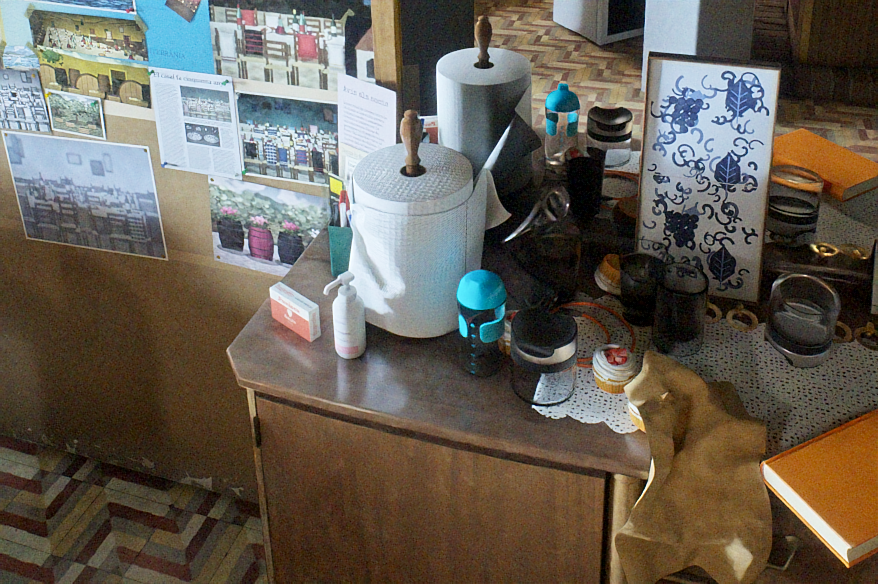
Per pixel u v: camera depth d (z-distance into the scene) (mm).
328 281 1649
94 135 2090
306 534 1526
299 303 1500
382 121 1689
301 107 1889
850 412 1331
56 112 2103
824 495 1160
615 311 1552
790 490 1178
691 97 1540
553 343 1338
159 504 2323
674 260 1592
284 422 1459
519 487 1347
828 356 1440
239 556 2180
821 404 1346
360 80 1704
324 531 1508
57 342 2360
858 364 1422
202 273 2125
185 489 2364
